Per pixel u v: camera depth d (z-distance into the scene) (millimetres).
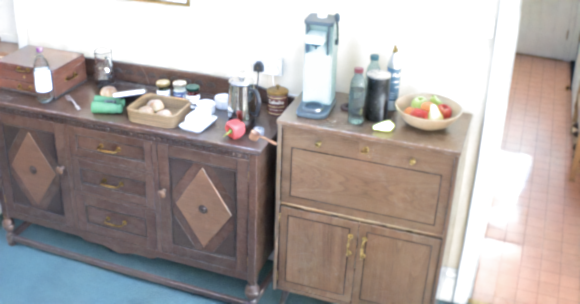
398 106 3079
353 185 3155
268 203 3488
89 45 3984
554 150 5003
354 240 3270
